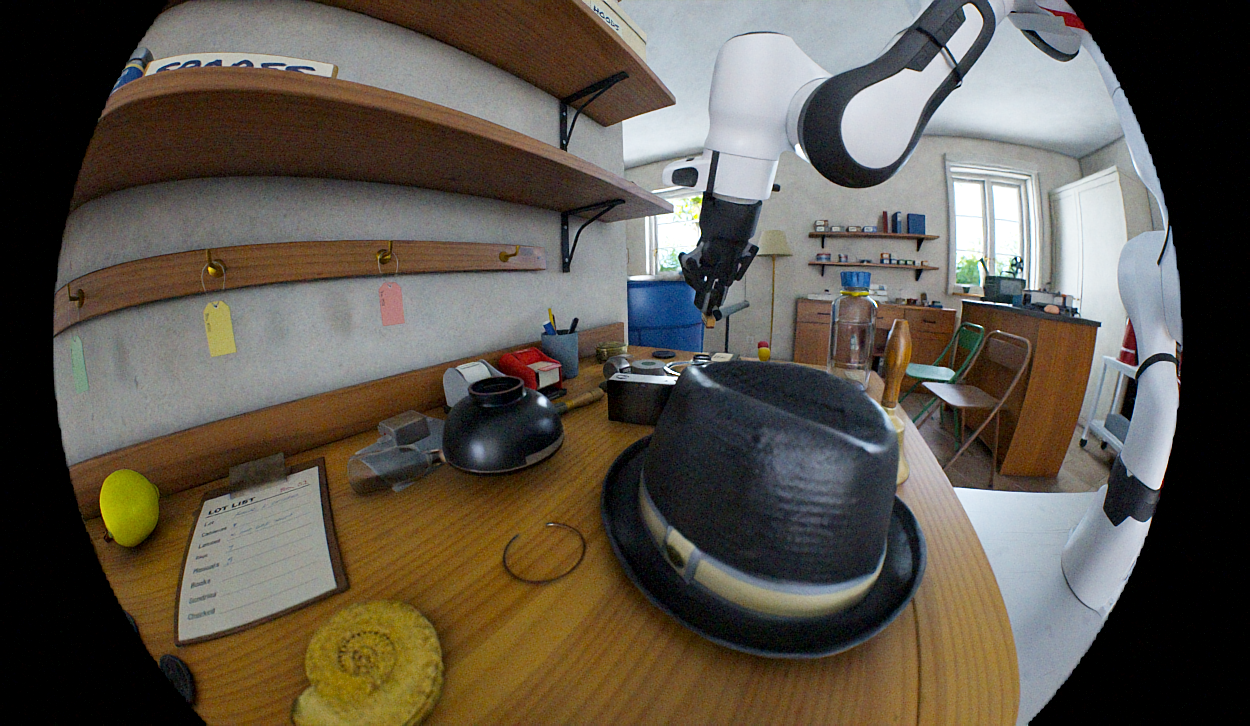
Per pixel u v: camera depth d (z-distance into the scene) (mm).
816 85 181
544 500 245
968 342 1211
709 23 1210
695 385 195
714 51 1460
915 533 136
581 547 193
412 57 322
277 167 204
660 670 103
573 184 471
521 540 197
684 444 180
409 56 317
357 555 154
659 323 1017
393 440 306
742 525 138
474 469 231
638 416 389
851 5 813
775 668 94
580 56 451
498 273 548
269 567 109
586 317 785
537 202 566
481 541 192
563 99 601
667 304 1009
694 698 86
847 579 111
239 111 99
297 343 278
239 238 200
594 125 725
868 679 70
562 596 151
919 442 266
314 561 131
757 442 139
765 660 100
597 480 275
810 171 2576
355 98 161
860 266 2499
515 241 572
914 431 291
